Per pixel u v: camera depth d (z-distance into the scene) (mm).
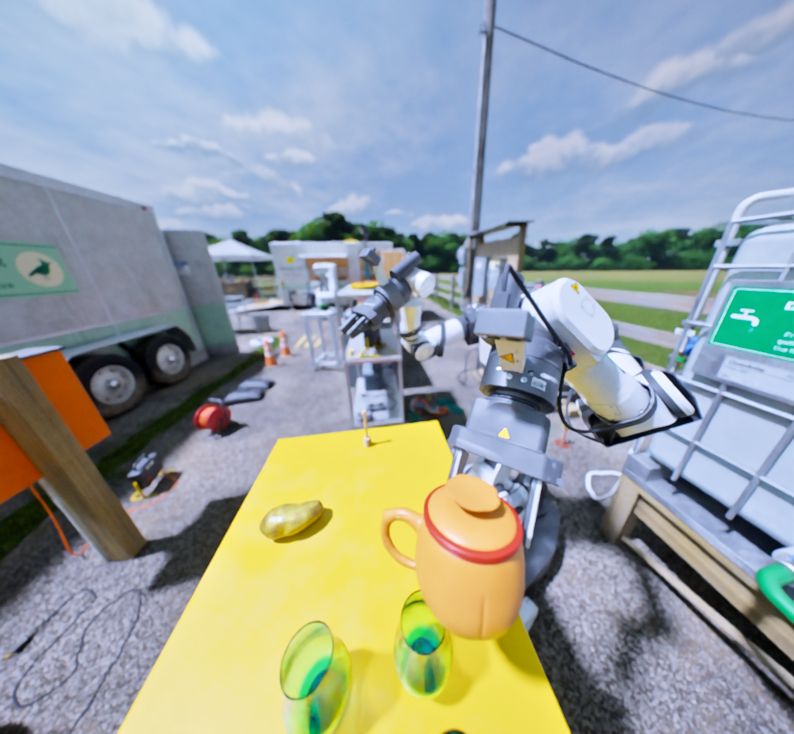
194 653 289
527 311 176
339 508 460
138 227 3072
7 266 1939
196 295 3898
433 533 190
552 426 2208
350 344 1960
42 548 1305
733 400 812
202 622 314
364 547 395
